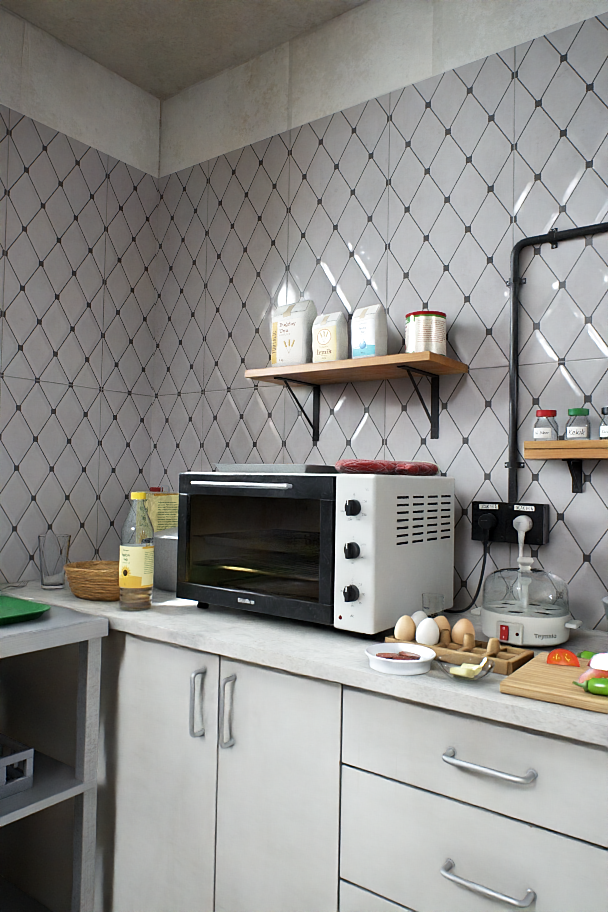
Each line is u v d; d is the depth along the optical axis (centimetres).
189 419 231.1
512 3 169.0
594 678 99.0
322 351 181.2
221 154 228.6
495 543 165.2
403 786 112.6
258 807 131.0
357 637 138.9
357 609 134.3
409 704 112.5
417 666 113.0
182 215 237.0
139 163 240.4
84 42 215.9
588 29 156.4
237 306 219.6
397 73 188.4
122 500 232.3
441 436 174.8
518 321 163.8
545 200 160.9
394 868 113.1
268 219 213.0
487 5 173.0
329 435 195.9
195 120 236.6
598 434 151.9
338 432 194.1
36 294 206.7
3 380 198.1
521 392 162.7
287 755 127.3
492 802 103.5
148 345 241.7
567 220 157.7
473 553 168.4
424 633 124.7
